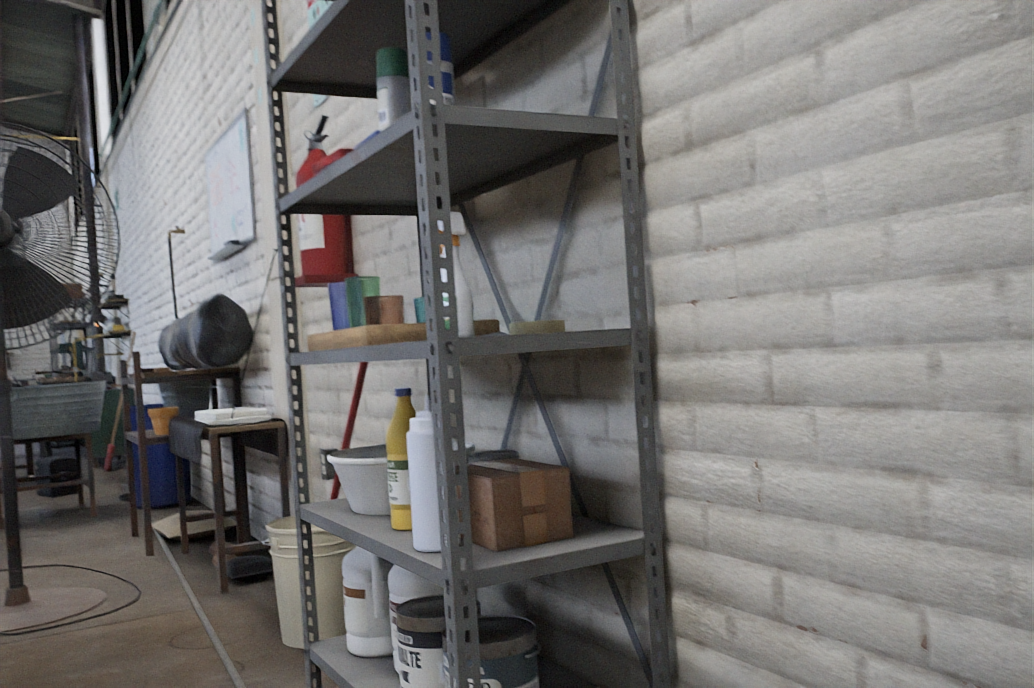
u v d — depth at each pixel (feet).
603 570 6.079
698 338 5.102
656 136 5.289
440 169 4.738
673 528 5.366
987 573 3.633
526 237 6.680
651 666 5.665
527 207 6.673
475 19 6.284
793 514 4.549
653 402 5.496
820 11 4.187
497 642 5.125
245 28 13.628
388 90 5.781
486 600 7.629
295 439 7.372
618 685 5.970
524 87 6.608
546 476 5.345
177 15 18.381
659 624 5.336
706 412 5.050
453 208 7.722
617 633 5.946
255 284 14.062
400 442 5.951
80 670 8.989
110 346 35.404
